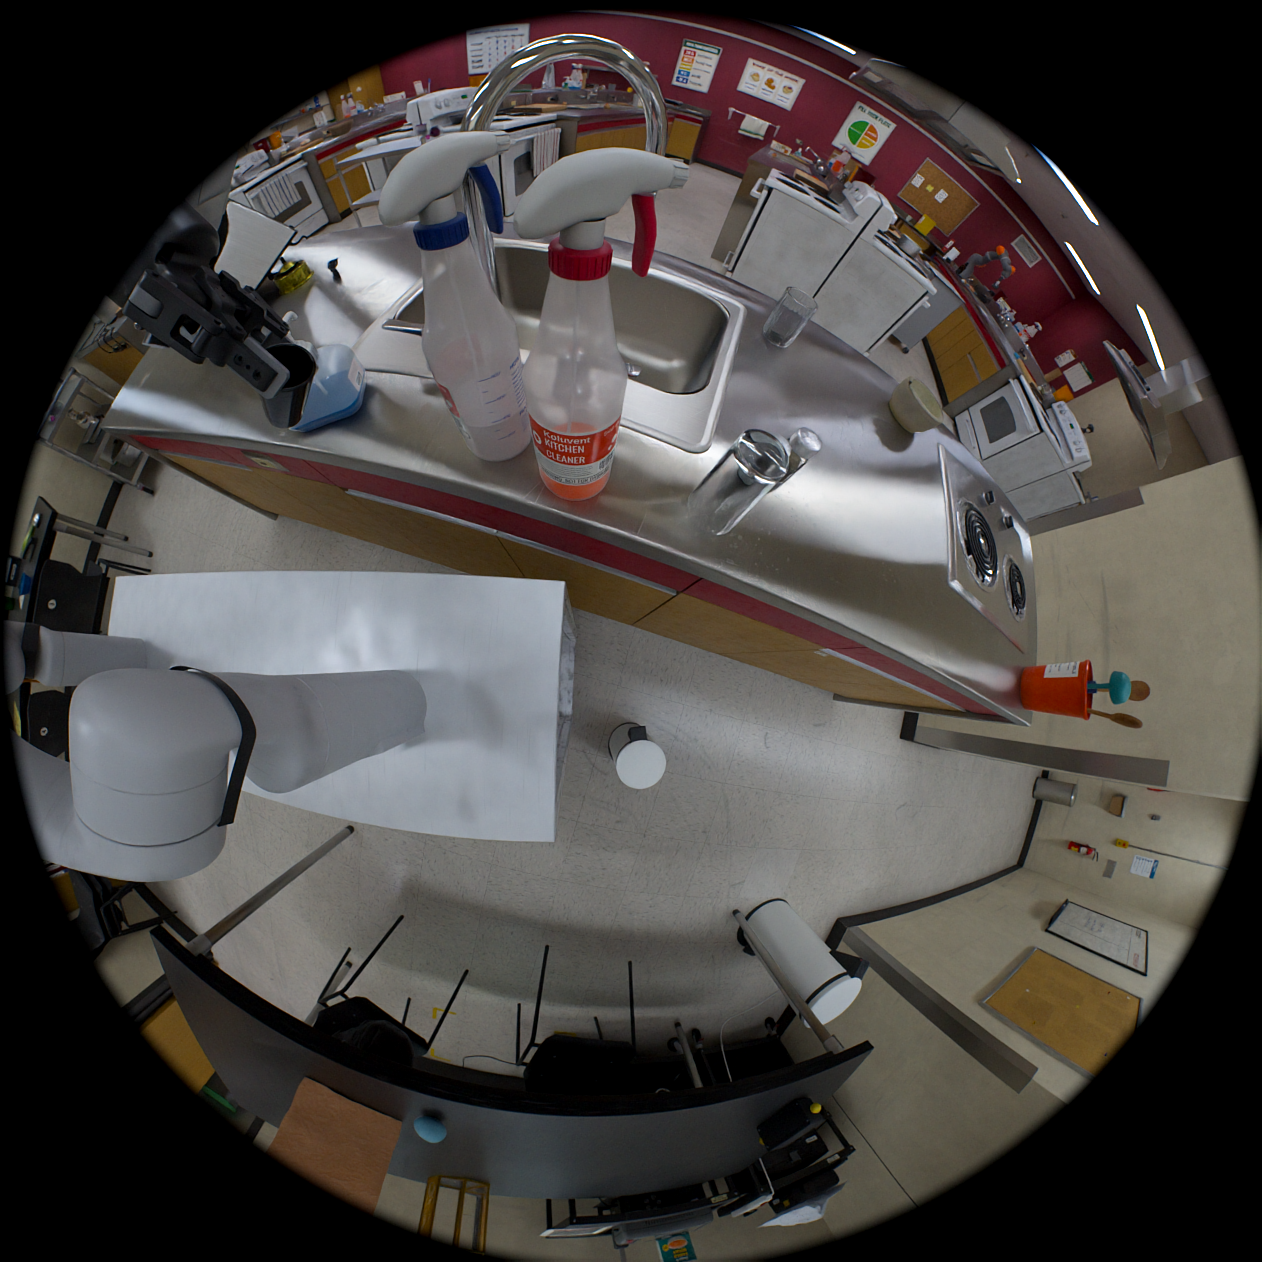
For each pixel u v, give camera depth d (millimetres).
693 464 376
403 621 343
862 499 437
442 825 331
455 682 352
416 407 309
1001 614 510
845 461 437
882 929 1249
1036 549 924
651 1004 1133
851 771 1451
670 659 1296
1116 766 413
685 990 1176
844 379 469
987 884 1664
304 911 829
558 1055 634
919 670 475
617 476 354
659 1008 1138
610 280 426
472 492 332
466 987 967
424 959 947
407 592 347
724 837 1283
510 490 328
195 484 812
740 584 387
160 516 722
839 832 1414
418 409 310
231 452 328
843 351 486
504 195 928
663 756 981
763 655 947
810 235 942
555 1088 583
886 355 1976
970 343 1606
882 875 1473
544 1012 1024
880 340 1417
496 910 1058
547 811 360
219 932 247
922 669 463
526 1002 1016
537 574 768
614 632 1259
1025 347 1284
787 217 882
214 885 667
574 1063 639
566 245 97
